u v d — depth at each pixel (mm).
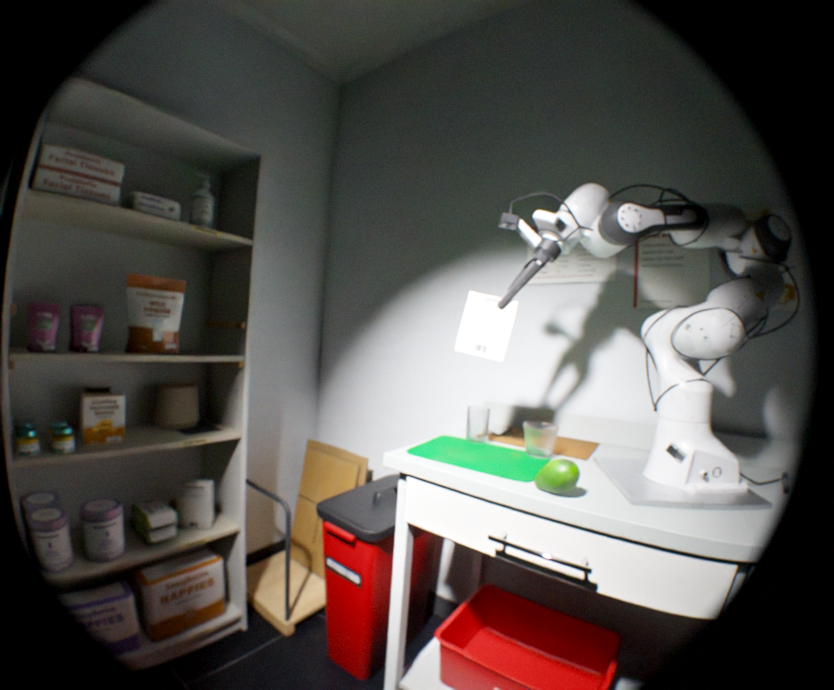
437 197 1575
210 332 1476
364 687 1098
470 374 1453
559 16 1241
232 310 1369
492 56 1421
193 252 1412
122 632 970
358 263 1854
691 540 520
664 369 766
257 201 1295
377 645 1149
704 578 507
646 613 1022
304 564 1698
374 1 1444
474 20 1469
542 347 1285
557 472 673
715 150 955
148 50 1204
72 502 1099
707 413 702
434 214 1582
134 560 1011
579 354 1209
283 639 1289
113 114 987
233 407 1344
